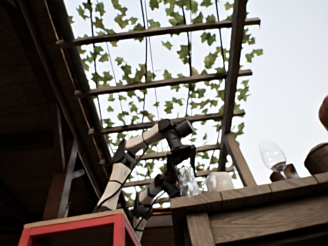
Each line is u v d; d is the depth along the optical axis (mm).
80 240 806
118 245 648
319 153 860
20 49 2234
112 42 2331
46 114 2741
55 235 768
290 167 1006
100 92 2504
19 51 2246
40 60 2130
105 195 1000
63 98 2568
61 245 817
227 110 2699
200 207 671
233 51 2254
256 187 683
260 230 644
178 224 720
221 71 2548
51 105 2418
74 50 2204
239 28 2114
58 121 2410
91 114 2673
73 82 2562
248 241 666
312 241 673
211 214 693
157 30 2169
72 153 2587
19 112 2708
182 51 2435
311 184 673
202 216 671
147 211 1288
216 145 3280
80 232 771
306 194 704
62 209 2115
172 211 667
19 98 2594
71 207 4015
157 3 2176
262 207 694
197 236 629
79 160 2897
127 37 2174
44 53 2210
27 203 3911
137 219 1267
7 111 2692
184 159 988
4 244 4941
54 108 2416
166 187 1101
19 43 2197
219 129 3217
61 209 2094
